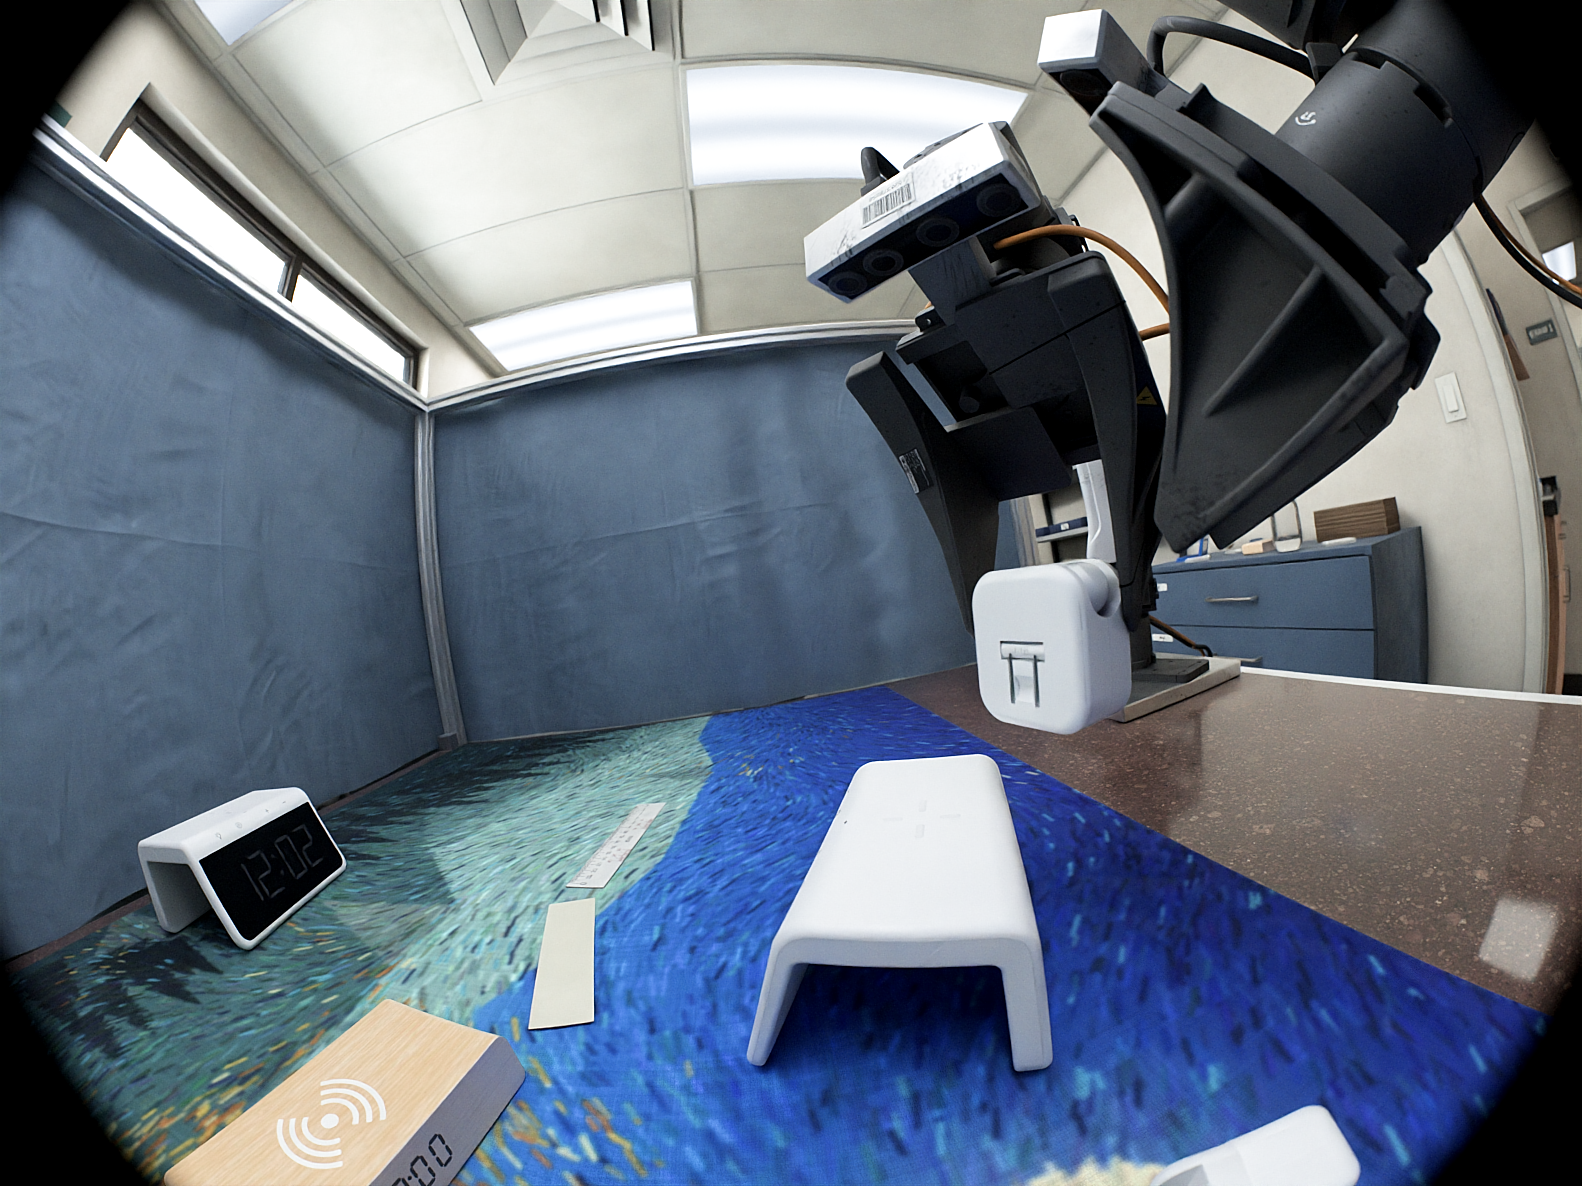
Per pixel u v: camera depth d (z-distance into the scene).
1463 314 0.384
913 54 1.043
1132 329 0.137
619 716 0.862
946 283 0.169
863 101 1.249
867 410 0.207
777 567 0.916
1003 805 0.202
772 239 2.037
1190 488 0.105
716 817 0.414
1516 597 0.376
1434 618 0.644
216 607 0.342
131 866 0.154
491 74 0.835
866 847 0.181
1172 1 0.598
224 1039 0.078
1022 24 0.866
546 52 0.825
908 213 0.142
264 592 0.430
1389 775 0.167
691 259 2.082
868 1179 0.085
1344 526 0.826
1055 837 0.275
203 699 0.307
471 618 0.848
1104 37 0.078
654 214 1.724
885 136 1.427
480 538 0.864
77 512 0.154
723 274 2.261
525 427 0.870
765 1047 0.136
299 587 0.500
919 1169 0.085
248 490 0.401
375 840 0.366
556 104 1.051
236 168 0.551
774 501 0.918
